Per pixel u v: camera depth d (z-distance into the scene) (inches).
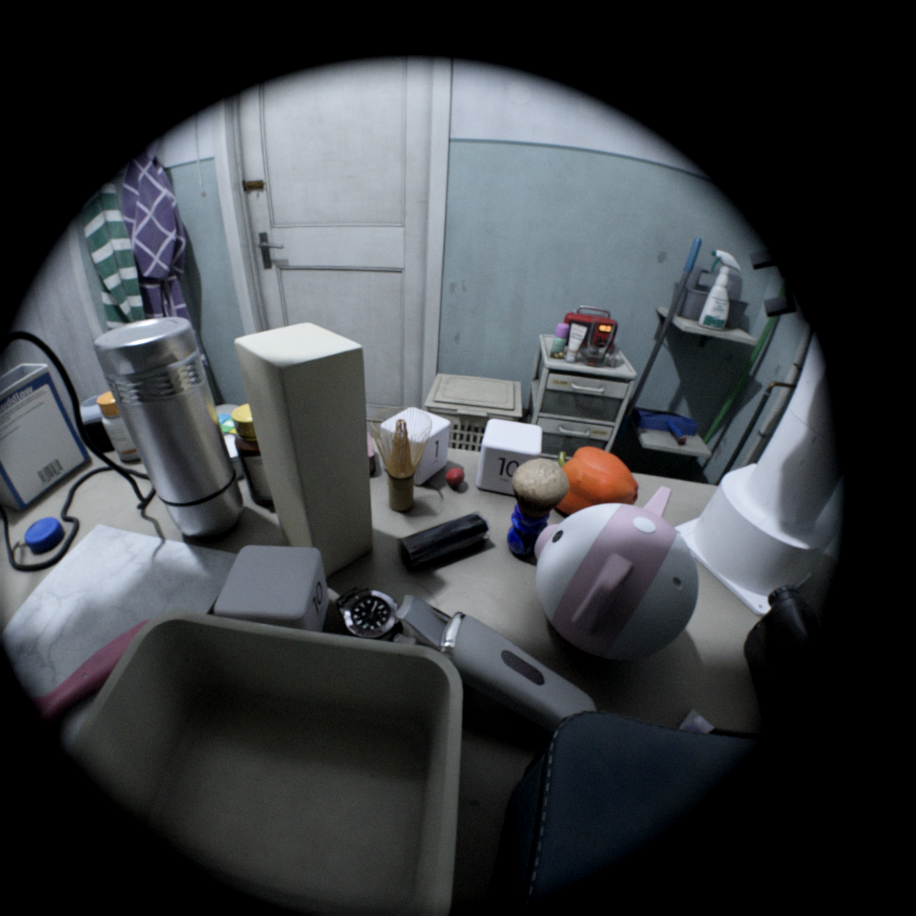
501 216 51.29
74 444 19.06
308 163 54.19
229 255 62.26
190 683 9.89
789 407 11.70
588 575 9.75
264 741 9.69
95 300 49.18
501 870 6.94
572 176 46.08
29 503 16.98
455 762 6.64
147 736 8.21
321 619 12.23
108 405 17.97
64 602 12.53
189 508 14.00
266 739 9.73
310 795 8.73
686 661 11.67
